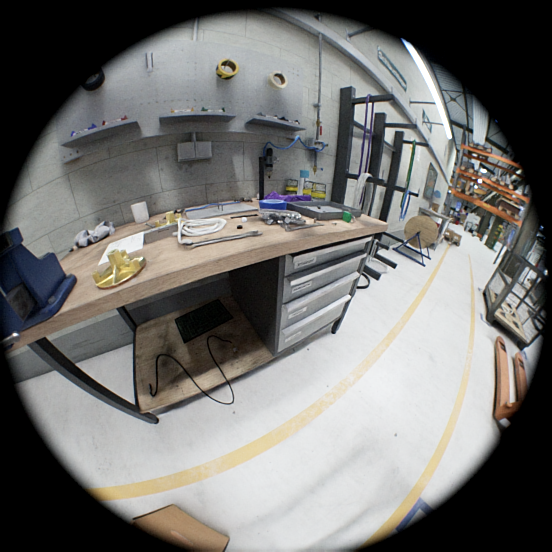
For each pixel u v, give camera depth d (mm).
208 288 1221
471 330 1094
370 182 1016
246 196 1001
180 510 289
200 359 822
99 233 483
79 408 525
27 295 118
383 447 551
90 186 468
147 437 562
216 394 847
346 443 612
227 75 425
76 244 435
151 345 852
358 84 771
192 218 583
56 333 600
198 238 429
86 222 537
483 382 630
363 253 751
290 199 780
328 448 604
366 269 1930
